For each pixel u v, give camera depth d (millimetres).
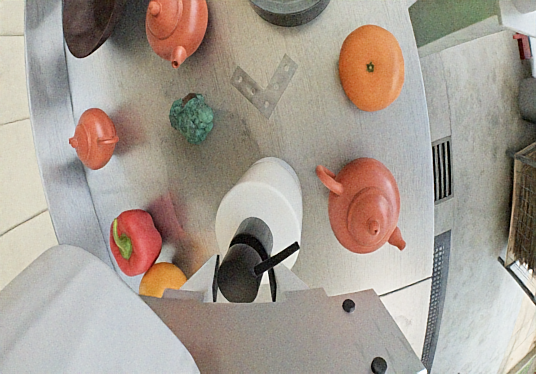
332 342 68
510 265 687
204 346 68
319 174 194
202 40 252
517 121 648
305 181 250
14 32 218
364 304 82
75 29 274
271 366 61
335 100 224
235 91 253
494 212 806
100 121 275
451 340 1024
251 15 230
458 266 947
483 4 169
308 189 251
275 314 82
